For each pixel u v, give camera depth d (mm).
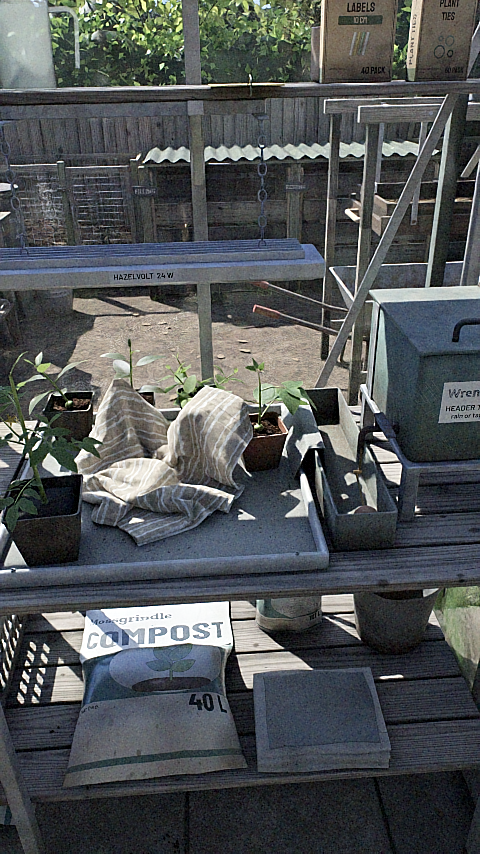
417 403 986
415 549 1027
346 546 1020
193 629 1557
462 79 995
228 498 1105
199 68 1146
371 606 1421
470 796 1478
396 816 1442
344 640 1532
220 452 1104
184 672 1324
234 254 939
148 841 1405
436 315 1069
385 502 1052
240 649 1514
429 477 1208
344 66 976
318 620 1559
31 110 906
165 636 1540
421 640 1532
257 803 1474
